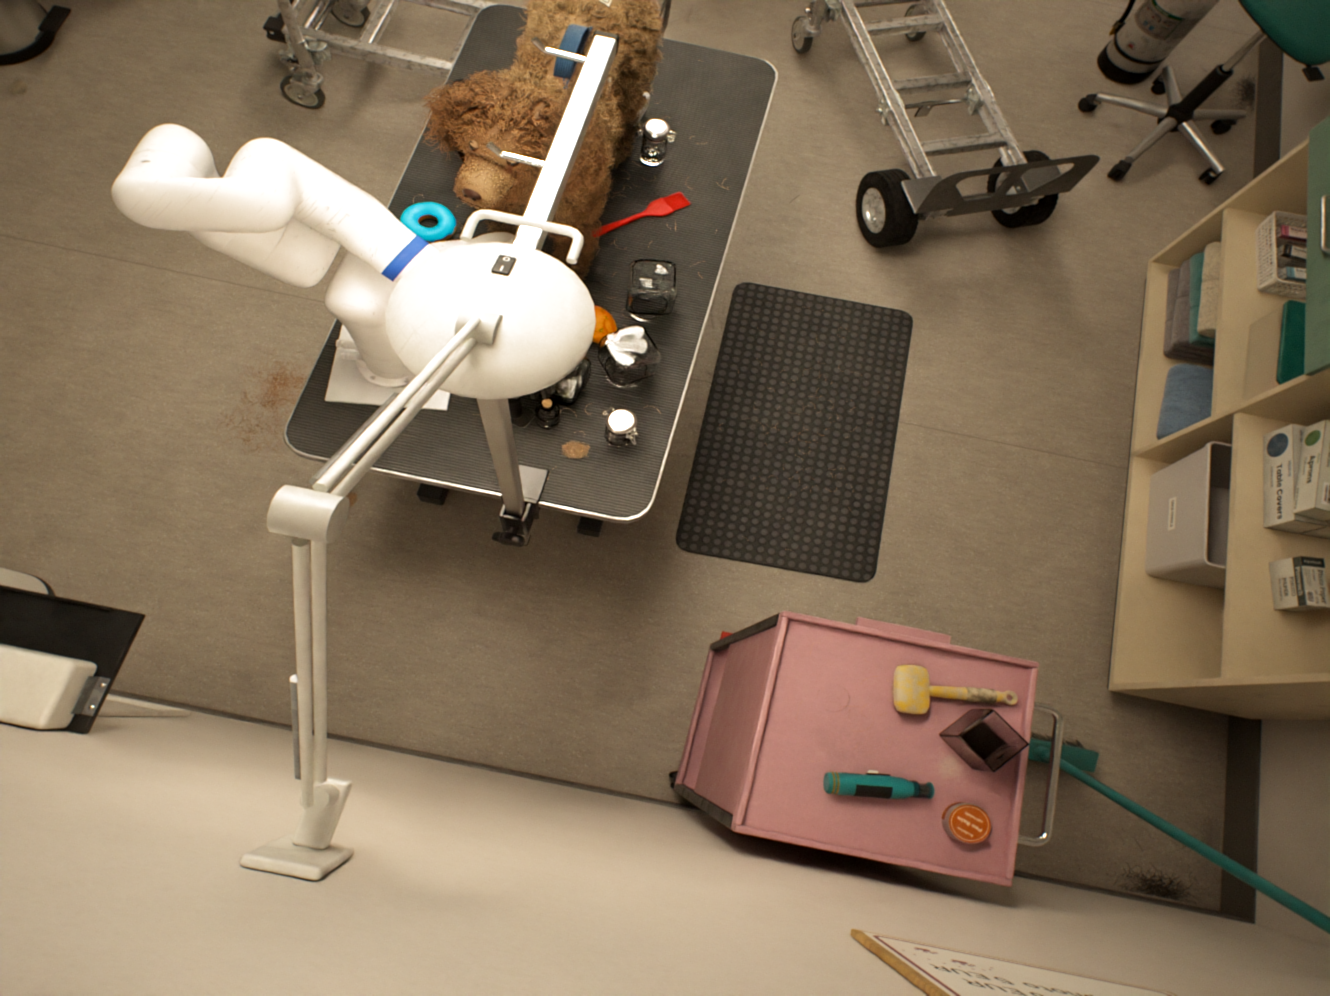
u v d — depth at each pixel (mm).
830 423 2537
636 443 1586
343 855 753
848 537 2426
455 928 630
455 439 1560
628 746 2204
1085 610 2421
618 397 1613
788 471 2477
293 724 649
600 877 953
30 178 2598
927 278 2739
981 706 1496
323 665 619
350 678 2203
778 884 1168
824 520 2437
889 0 2864
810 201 2800
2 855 584
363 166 2707
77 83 2721
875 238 2674
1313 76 2418
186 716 1876
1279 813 2109
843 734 1462
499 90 1090
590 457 1569
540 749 2184
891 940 879
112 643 1300
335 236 1194
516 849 1025
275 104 2756
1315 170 2062
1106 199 2899
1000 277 2763
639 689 2253
